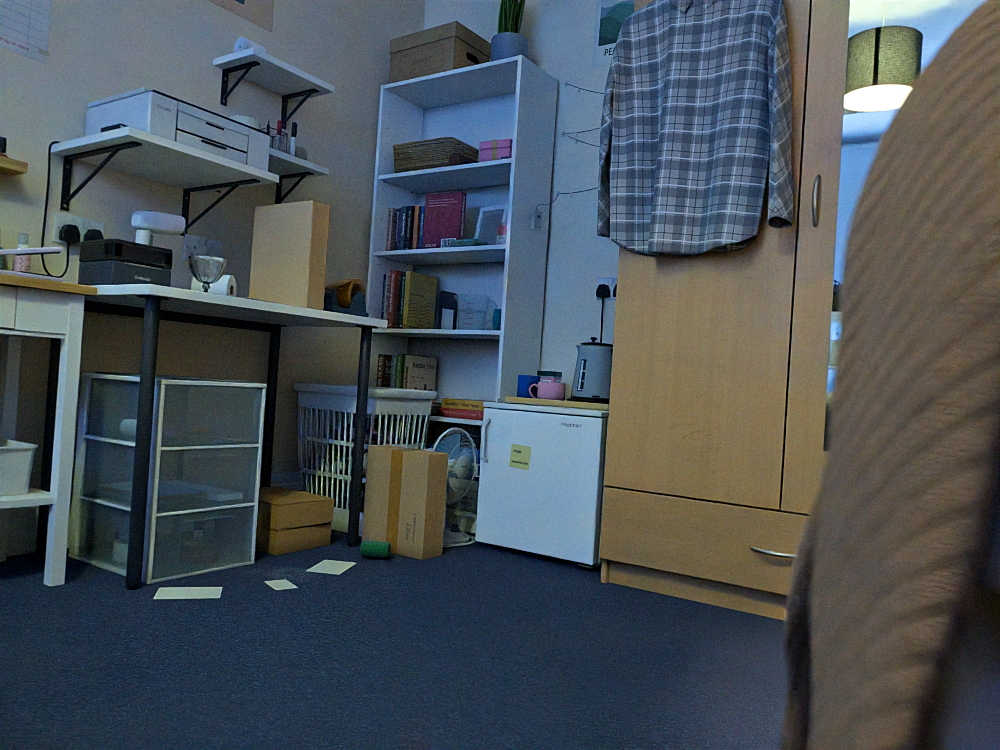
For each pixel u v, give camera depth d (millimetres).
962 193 297
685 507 2110
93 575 1994
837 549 355
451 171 3021
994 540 299
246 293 2762
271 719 1242
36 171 2158
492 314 3171
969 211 288
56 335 1867
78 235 2226
